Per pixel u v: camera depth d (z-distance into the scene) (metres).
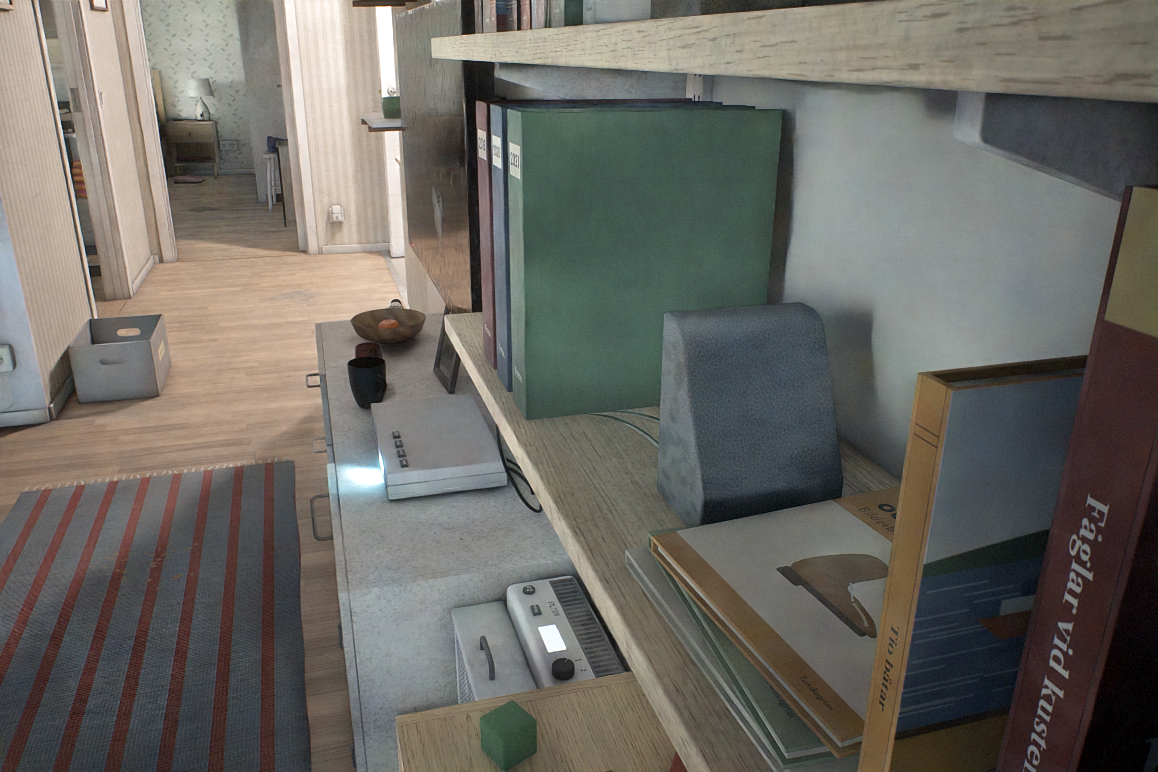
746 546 0.493
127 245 4.781
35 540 2.376
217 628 2.019
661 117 0.688
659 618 0.486
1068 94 0.171
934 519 0.249
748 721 0.407
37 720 1.737
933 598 0.259
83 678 1.855
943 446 0.240
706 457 0.552
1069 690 0.234
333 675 1.877
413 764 0.841
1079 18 0.166
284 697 1.806
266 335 4.107
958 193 0.578
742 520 0.520
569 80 0.867
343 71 5.410
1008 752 0.258
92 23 4.451
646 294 0.736
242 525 2.458
